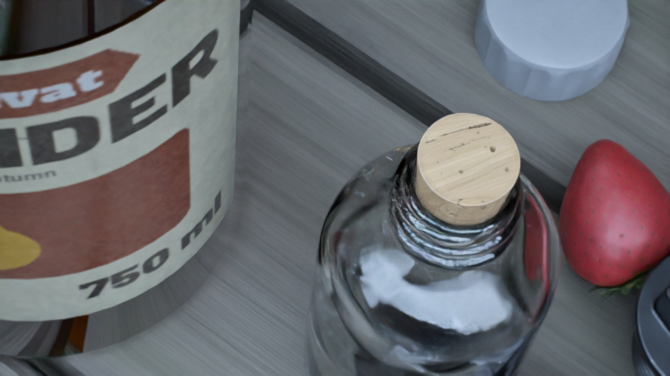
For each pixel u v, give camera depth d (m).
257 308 0.378
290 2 0.410
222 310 0.377
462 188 0.280
